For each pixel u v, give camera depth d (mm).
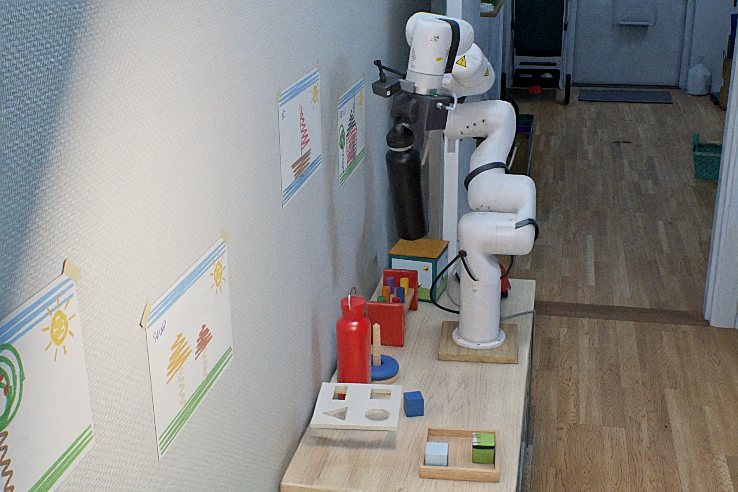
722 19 7753
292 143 1789
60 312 976
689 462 2844
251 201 1573
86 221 1022
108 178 1067
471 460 1843
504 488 1765
